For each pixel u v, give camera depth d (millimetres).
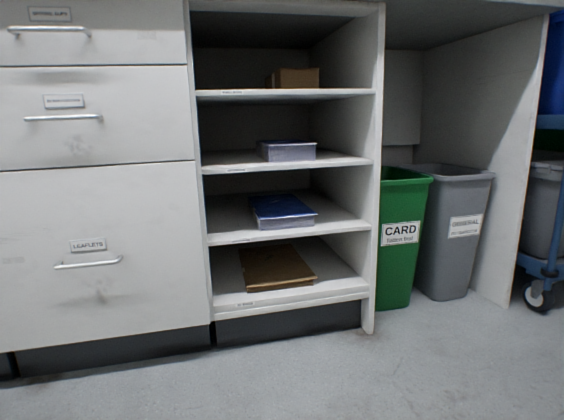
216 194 1387
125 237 778
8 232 719
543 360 881
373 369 877
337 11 817
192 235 812
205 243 843
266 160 938
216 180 1374
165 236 798
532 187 1079
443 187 1063
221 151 1275
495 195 1125
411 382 828
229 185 1390
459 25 1022
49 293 768
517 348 932
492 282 1166
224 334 969
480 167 1178
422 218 1064
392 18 941
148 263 804
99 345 894
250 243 1343
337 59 1069
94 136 715
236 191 1402
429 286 1200
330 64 1128
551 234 1061
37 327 780
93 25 668
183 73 726
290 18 922
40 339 788
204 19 905
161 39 701
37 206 721
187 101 741
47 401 794
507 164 1068
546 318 1064
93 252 770
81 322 800
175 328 858
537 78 948
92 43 674
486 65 1112
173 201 784
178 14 697
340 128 1095
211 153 1208
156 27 694
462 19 958
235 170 822
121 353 913
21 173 700
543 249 1087
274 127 1376
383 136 1459
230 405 776
